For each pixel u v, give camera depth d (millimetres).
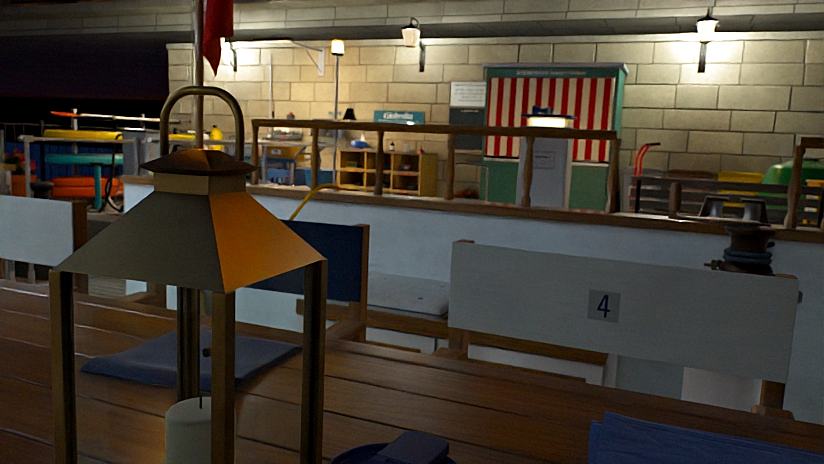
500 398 742
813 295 2215
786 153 7498
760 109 7550
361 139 9422
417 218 2750
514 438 642
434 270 2746
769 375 970
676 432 623
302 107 9914
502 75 7940
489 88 7998
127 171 7031
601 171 7601
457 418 682
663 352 1030
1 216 1588
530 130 2544
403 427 656
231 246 394
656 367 2440
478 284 1149
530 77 7812
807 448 650
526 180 2584
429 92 9095
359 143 9035
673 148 7954
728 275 979
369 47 9373
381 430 646
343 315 2267
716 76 7694
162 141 436
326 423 656
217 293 362
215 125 9880
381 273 2744
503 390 767
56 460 415
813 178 5824
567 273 1081
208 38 2934
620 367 2491
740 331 980
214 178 412
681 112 7879
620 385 2498
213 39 3085
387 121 9363
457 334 1182
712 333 997
